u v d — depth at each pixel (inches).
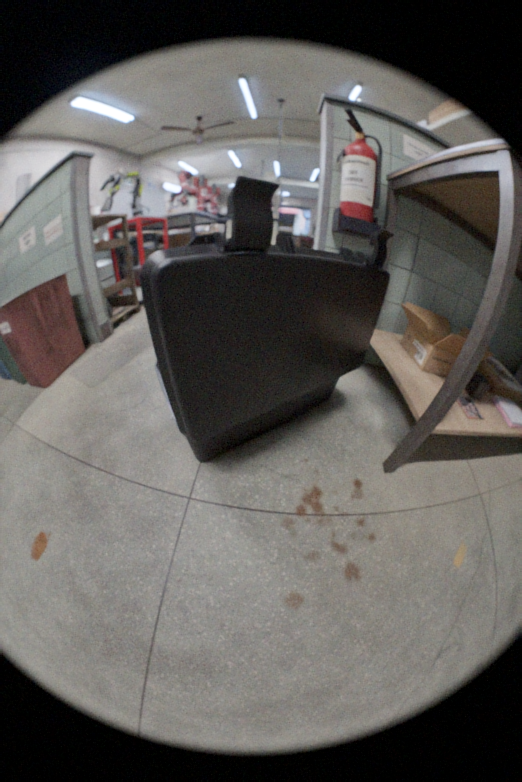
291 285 9.31
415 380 17.64
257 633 7.76
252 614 9.01
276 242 8.39
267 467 18.71
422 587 8.18
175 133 50.85
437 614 5.29
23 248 19.14
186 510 15.13
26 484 12.95
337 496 16.34
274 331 10.69
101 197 66.01
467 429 12.37
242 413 13.64
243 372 11.35
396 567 10.47
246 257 7.24
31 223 15.51
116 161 55.04
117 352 34.19
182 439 20.68
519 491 10.46
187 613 8.64
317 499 16.23
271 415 19.54
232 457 19.41
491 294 5.41
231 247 6.51
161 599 9.14
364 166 10.40
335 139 10.22
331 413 24.15
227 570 11.66
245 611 9.19
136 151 60.27
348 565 11.53
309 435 21.63
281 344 11.61
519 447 16.43
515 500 9.89
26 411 21.23
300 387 15.70
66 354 29.42
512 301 14.68
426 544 11.26
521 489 10.46
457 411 14.20
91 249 26.26
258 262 7.64
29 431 18.53
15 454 15.19
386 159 10.25
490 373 17.08
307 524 14.56
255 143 68.81
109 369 29.96
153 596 9.21
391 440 20.91
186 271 6.43
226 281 7.53
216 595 10.06
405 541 12.09
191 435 12.21
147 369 29.92
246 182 4.56
